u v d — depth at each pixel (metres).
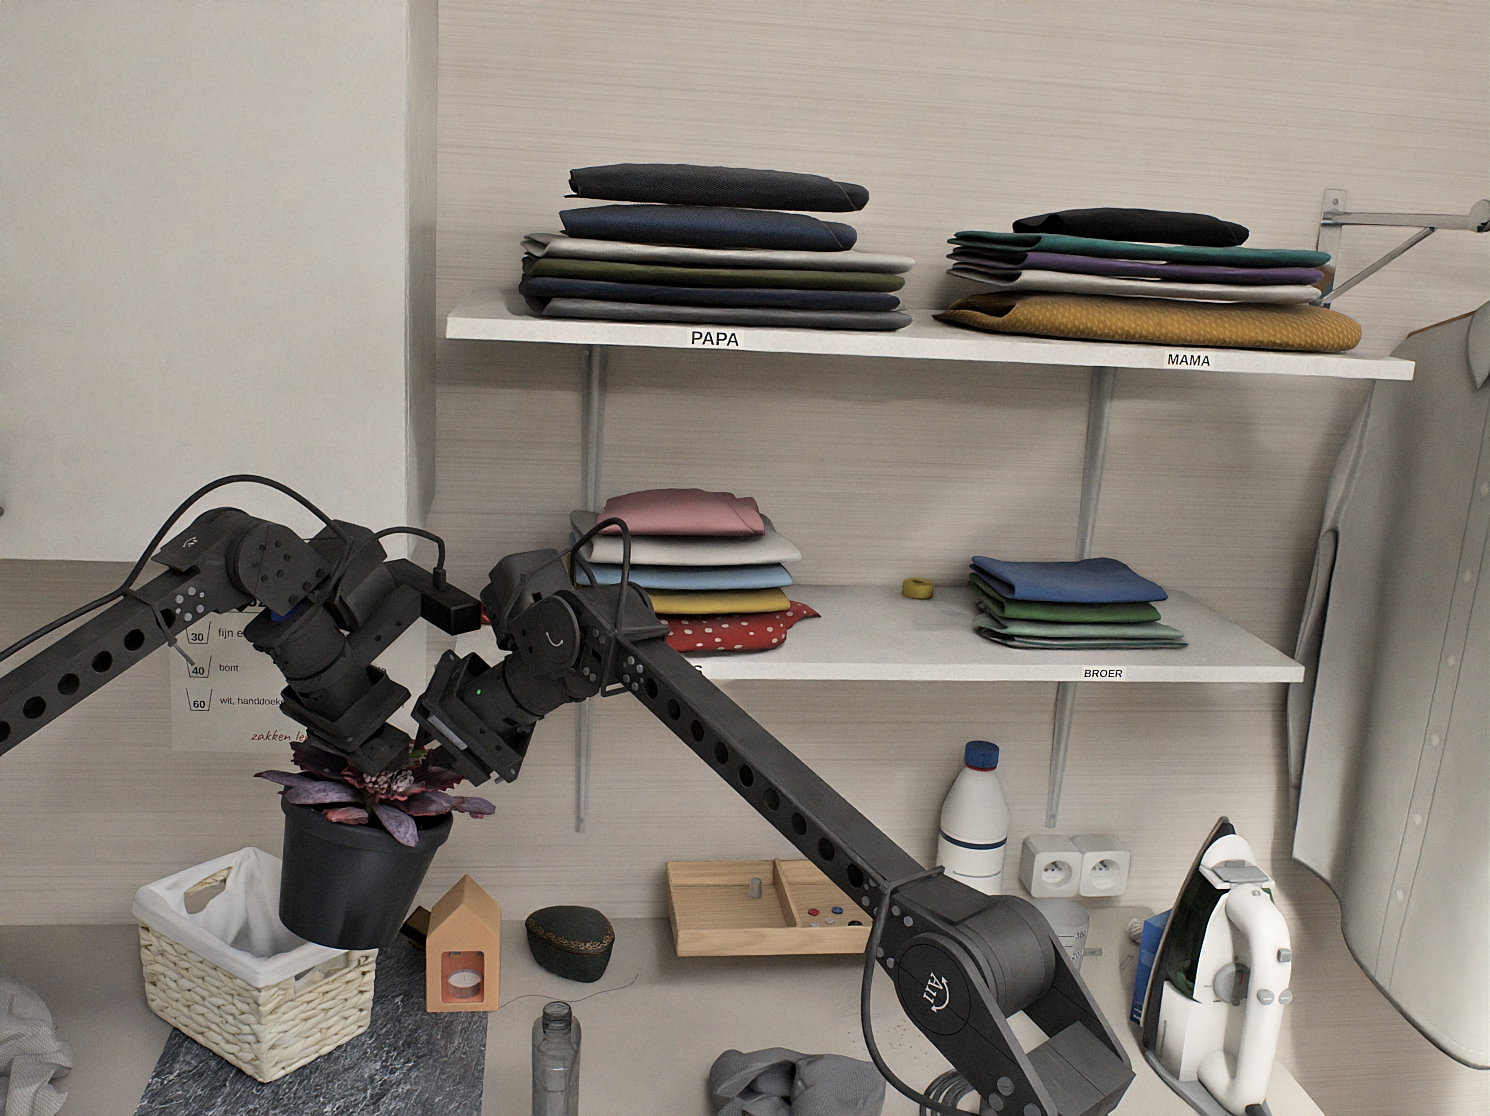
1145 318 1.263
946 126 1.563
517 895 1.727
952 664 1.401
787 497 1.647
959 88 1.555
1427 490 1.495
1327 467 1.733
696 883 1.708
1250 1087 1.367
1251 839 1.854
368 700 1.116
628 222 1.191
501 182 1.513
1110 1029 0.794
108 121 1.141
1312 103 1.614
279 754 1.640
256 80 1.149
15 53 1.118
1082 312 1.256
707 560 1.373
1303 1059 1.959
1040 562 1.626
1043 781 1.789
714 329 1.183
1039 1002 0.825
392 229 1.194
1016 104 1.568
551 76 1.492
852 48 1.528
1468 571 1.425
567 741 1.685
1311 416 1.713
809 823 0.882
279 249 1.185
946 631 1.512
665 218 1.197
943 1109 0.772
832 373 1.616
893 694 1.729
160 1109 1.326
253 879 1.552
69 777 1.612
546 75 1.491
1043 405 1.661
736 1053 1.431
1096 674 1.425
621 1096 1.396
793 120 1.539
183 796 1.637
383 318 1.211
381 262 1.199
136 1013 1.483
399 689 1.135
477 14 1.466
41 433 1.196
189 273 1.180
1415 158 1.648
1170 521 1.722
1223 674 1.446
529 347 1.561
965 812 1.672
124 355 1.189
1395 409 1.572
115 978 1.545
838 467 1.646
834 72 1.532
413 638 1.626
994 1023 0.753
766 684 1.702
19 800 1.611
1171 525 1.723
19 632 1.562
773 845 1.758
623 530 1.025
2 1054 1.333
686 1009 1.556
